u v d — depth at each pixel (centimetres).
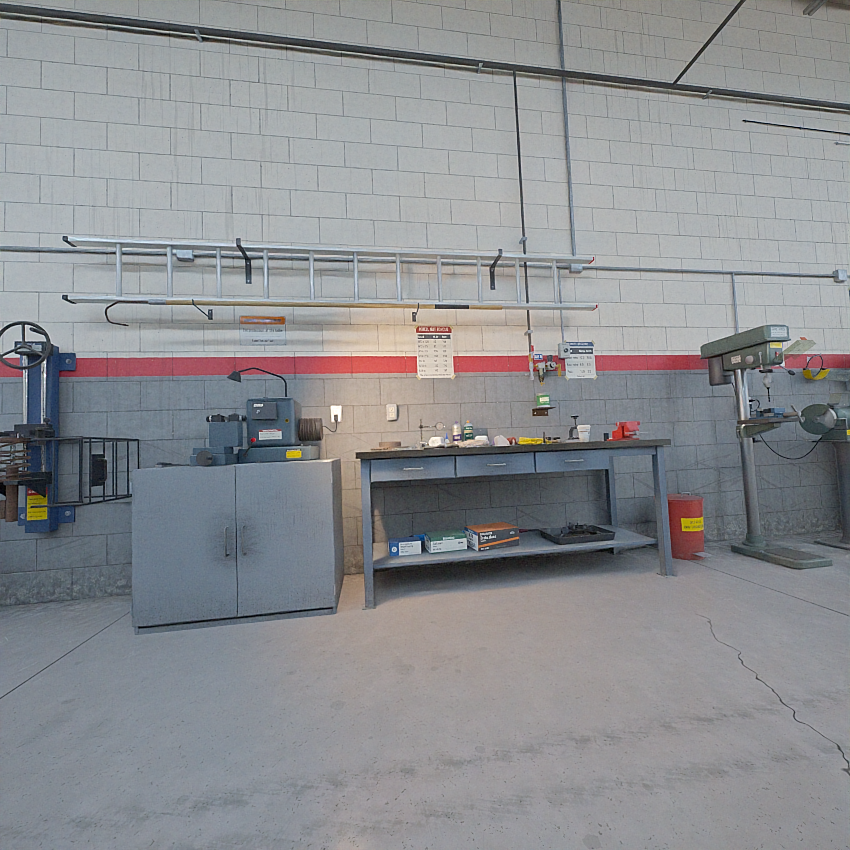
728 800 89.0
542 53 309.6
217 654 164.5
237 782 99.6
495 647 160.6
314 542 199.0
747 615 179.5
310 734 115.5
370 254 265.1
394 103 287.9
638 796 90.9
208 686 141.8
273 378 263.1
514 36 306.6
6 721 127.2
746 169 333.7
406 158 286.9
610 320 305.1
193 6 269.3
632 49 322.9
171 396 252.6
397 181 284.8
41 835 87.6
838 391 335.1
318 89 279.6
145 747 113.1
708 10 337.3
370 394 272.6
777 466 321.1
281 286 267.5
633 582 226.9
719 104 333.3
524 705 124.3
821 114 350.0
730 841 80.0
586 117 312.4
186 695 137.0
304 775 100.9
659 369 309.3
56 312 245.1
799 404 328.0
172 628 188.4
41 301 244.1
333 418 263.3
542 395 281.6
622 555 280.8
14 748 114.9
